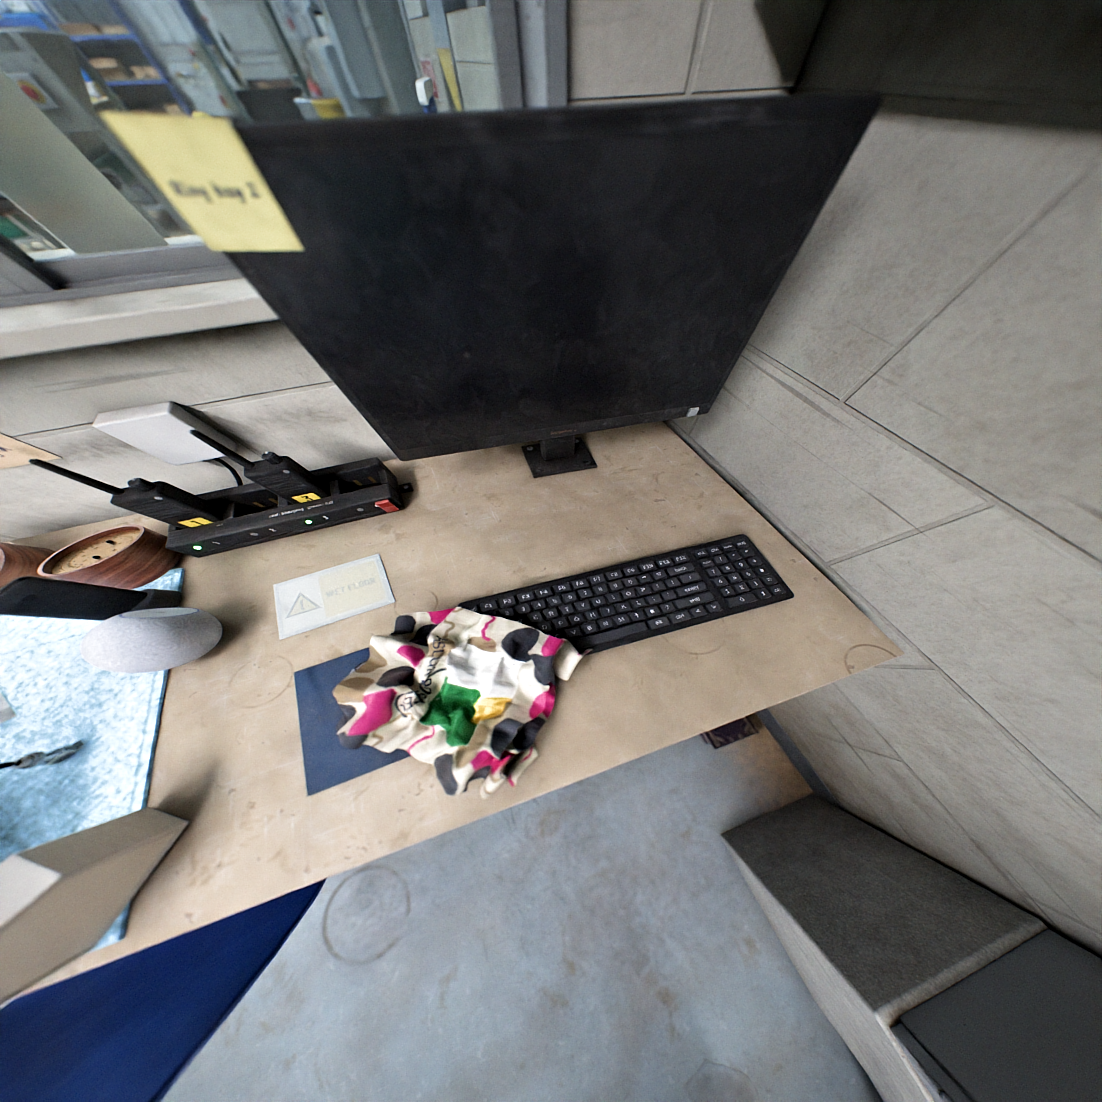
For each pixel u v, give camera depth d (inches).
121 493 15.10
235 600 16.98
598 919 29.36
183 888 11.18
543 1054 25.51
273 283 9.40
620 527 19.12
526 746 12.18
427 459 22.49
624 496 20.40
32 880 8.86
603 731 13.51
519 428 17.22
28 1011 14.25
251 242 8.50
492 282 10.58
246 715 14.04
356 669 14.00
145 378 14.41
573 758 13.02
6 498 17.52
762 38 10.83
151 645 12.89
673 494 20.43
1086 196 8.25
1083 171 8.15
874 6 9.83
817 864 25.31
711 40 10.56
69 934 9.58
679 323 13.44
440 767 12.05
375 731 12.27
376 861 31.68
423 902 30.12
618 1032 26.01
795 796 33.86
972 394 11.52
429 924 29.36
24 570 17.03
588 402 16.53
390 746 12.16
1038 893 17.30
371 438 21.16
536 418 16.80
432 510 20.03
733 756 35.83
